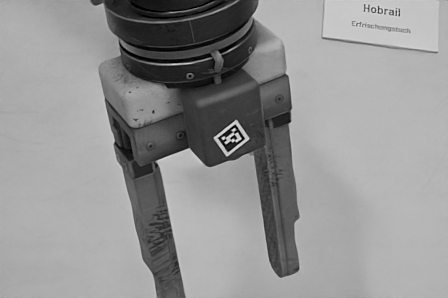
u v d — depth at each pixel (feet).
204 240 2.522
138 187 1.839
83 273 2.465
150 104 1.735
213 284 2.478
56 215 2.521
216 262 2.501
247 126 1.744
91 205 2.538
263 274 2.497
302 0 2.827
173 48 1.690
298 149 2.641
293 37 2.777
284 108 1.851
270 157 1.929
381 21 2.805
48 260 2.472
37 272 2.458
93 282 2.458
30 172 2.562
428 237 2.568
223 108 1.710
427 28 2.807
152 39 1.669
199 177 2.589
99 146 2.604
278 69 1.808
